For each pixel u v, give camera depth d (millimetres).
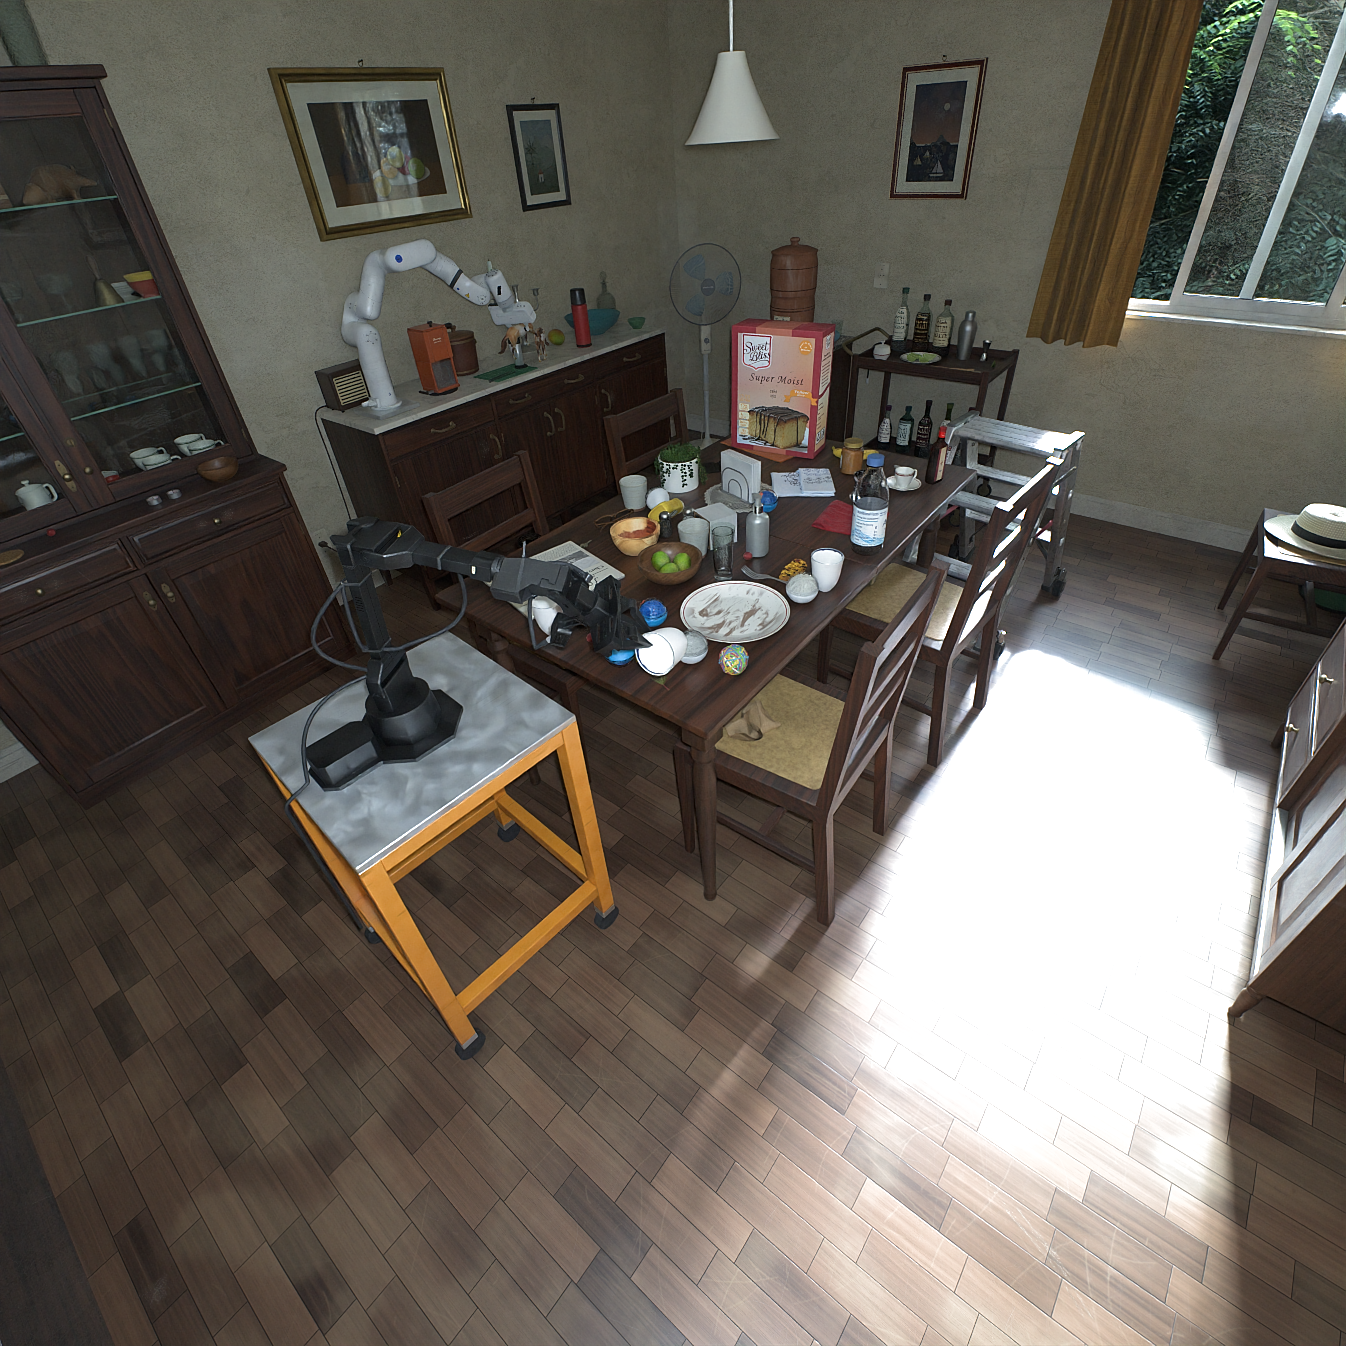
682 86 3639
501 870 1991
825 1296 1209
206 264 2365
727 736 1734
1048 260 2971
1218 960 1644
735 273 3803
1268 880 1630
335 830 1165
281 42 2297
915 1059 1519
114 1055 1619
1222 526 3125
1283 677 2434
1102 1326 1147
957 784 2141
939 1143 1387
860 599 2190
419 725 1304
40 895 2004
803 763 1645
